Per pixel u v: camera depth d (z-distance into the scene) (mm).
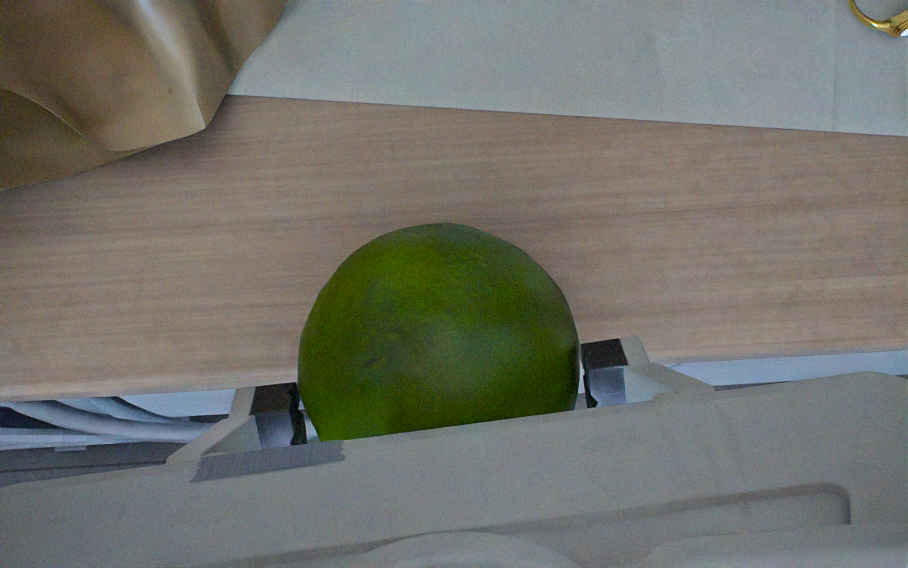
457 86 359
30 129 356
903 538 189
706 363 698
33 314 352
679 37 361
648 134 357
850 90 359
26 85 322
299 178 356
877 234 353
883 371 994
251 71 360
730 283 352
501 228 354
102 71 352
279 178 356
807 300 351
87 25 355
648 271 352
